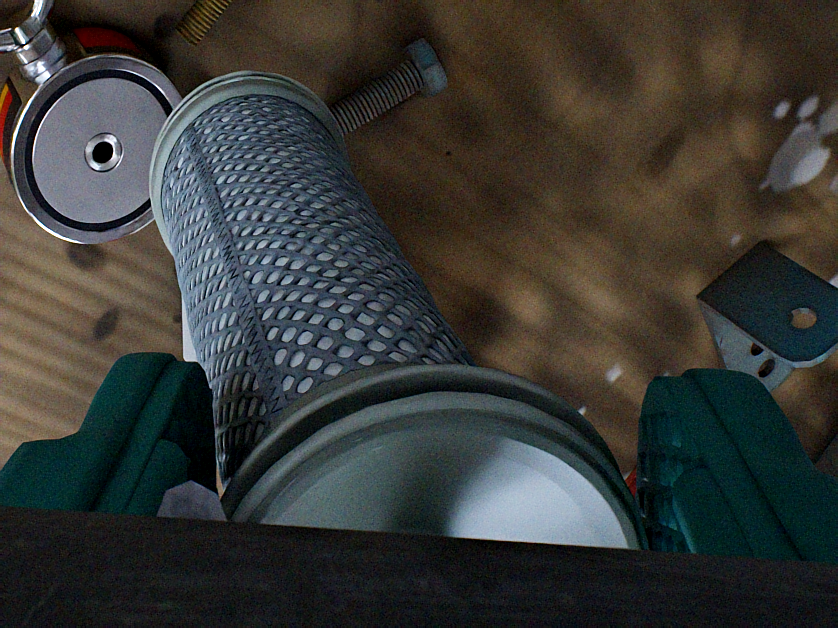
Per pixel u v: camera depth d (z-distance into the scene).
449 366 0.104
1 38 0.304
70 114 0.309
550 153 0.419
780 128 0.459
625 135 0.429
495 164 0.411
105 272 0.370
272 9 0.351
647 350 0.487
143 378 0.113
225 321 0.148
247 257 0.155
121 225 0.330
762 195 0.472
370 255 0.148
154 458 0.099
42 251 0.358
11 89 0.318
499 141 0.408
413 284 0.148
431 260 0.420
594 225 0.443
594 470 0.102
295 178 0.174
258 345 0.133
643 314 0.477
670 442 0.100
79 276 0.367
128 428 0.103
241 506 0.102
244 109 0.212
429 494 0.107
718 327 0.493
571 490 0.103
